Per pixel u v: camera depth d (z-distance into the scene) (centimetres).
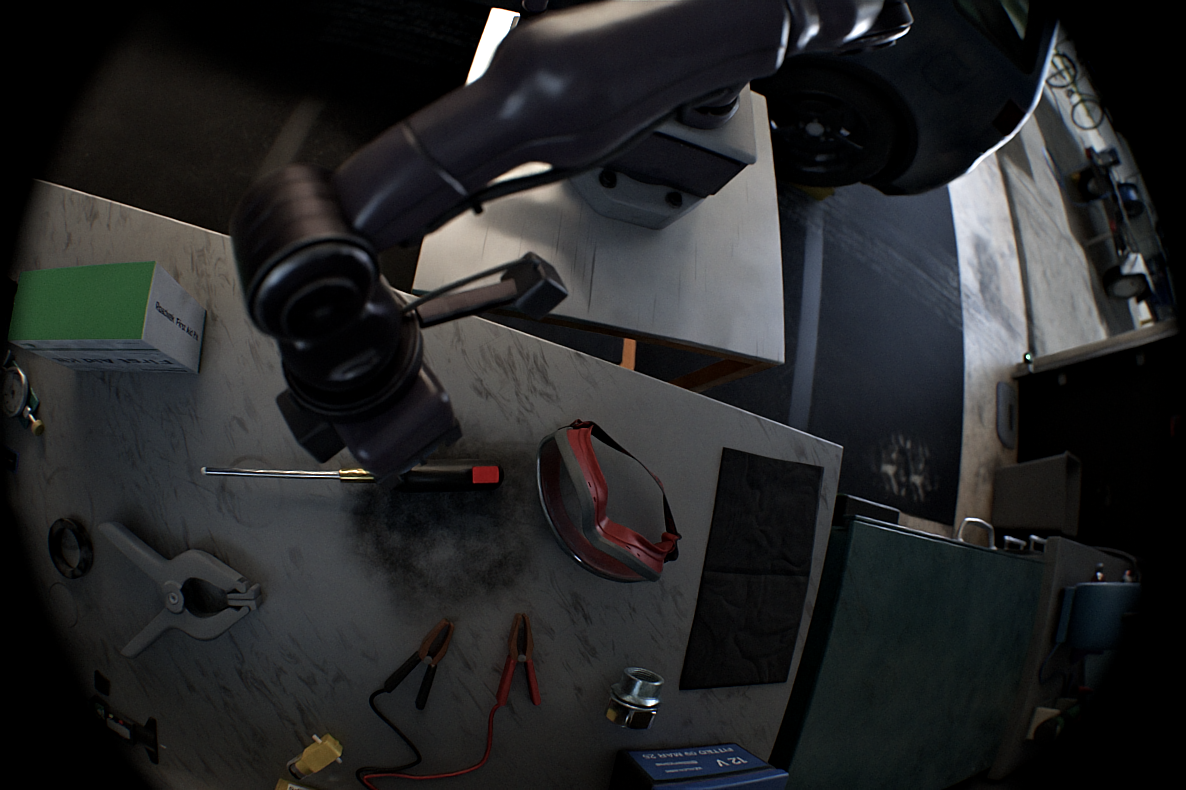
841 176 168.6
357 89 136.7
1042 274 276.8
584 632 46.5
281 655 37.0
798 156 172.9
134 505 34.3
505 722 42.4
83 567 29.6
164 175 111.9
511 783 41.1
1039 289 268.6
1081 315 306.5
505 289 26.2
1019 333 241.6
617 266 70.3
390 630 40.9
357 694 38.6
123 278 26.9
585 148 17.3
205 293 39.9
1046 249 291.8
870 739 55.0
